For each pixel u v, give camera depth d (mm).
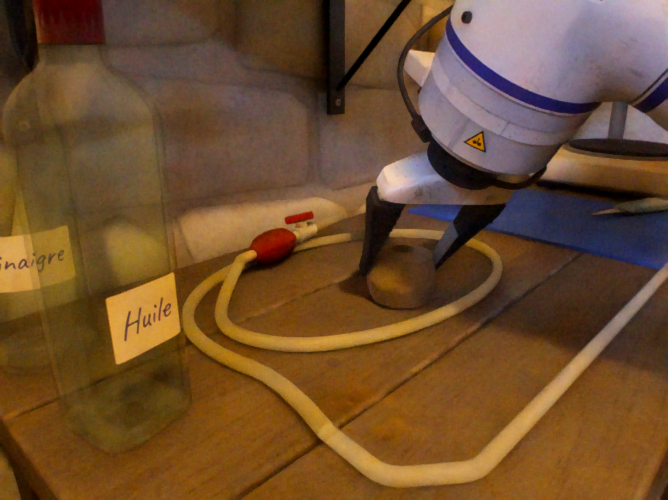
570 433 292
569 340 393
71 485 255
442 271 531
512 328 413
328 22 617
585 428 296
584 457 273
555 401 321
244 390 334
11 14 378
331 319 430
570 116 275
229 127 562
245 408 316
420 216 728
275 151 617
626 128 1243
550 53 244
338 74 645
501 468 267
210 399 325
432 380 344
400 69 352
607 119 1267
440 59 295
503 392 330
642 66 228
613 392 329
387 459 274
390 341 395
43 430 295
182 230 550
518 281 505
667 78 225
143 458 274
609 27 224
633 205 706
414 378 347
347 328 415
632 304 453
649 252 569
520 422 302
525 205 768
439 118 305
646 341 391
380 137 759
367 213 391
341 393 331
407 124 801
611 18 221
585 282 501
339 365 363
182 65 512
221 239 583
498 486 255
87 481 258
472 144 297
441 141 310
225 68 549
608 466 266
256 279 511
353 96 699
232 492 253
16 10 380
